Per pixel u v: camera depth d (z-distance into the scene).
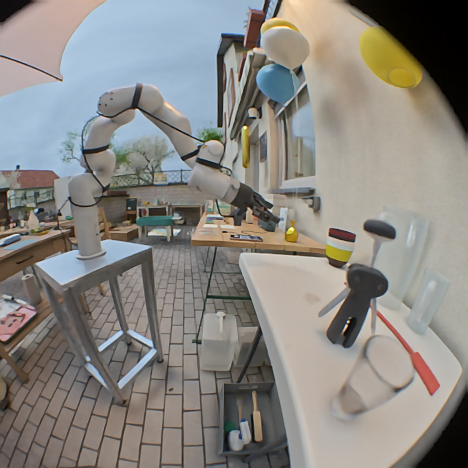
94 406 0.601
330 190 0.636
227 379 0.825
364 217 0.427
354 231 0.496
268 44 0.267
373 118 0.217
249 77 1.057
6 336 0.606
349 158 0.441
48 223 1.663
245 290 1.780
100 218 1.709
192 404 0.684
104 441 0.430
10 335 0.627
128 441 0.459
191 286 1.871
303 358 0.179
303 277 0.414
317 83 0.415
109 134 0.431
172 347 1.070
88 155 0.428
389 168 0.244
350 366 0.142
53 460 0.230
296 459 0.070
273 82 0.468
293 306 0.296
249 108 1.467
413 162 0.133
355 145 0.377
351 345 0.170
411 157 0.133
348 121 0.356
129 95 0.295
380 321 0.199
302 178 1.083
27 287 0.931
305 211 0.923
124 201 5.863
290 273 0.440
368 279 0.146
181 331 1.221
